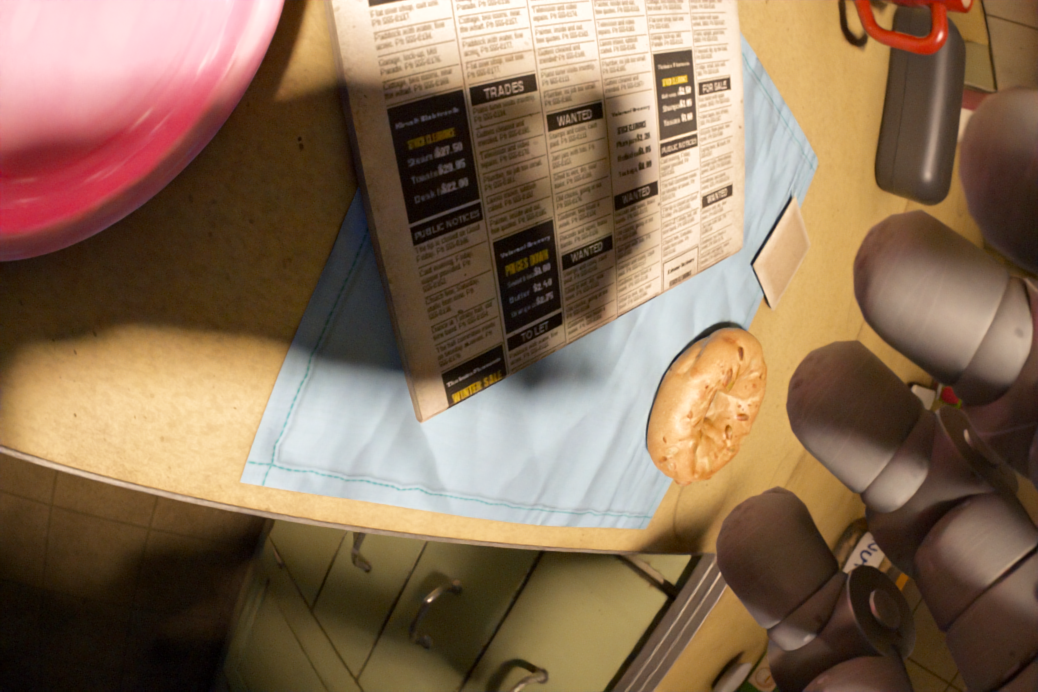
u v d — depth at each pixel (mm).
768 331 373
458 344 217
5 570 843
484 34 175
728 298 326
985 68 487
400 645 785
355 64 155
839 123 347
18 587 871
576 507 310
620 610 592
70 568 953
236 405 179
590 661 594
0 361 123
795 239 339
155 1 111
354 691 824
